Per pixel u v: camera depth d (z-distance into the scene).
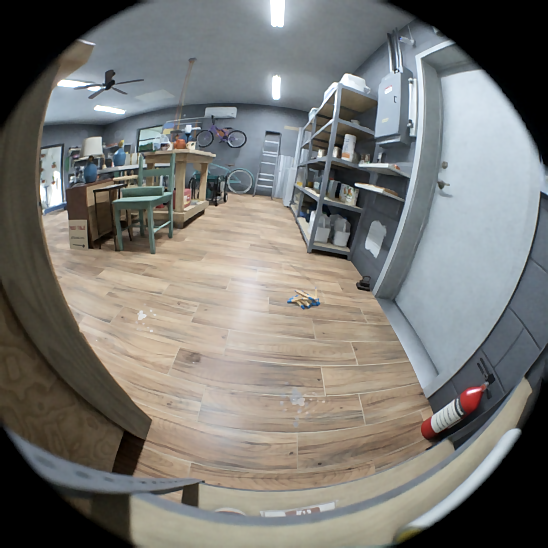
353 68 1.250
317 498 0.213
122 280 1.031
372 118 1.247
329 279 1.421
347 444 0.433
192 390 0.575
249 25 0.674
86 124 2.654
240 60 1.525
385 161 1.125
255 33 0.838
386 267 1.176
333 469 0.352
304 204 3.115
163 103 3.110
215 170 4.637
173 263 1.305
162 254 1.398
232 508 0.184
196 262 1.362
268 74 1.975
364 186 1.221
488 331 0.324
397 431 0.440
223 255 1.515
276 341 0.849
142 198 1.188
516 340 0.171
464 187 0.558
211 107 3.512
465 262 0.610
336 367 0.744
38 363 0.114
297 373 0.708
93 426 0.200
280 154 4.364
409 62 0.405
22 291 0.090
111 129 3.616
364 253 1.548
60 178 2.759
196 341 0.776
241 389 0.618
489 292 0.428
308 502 0.205
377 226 1.351
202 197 2.454
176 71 1.638
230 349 0.773
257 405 0.569
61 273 0.922
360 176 1.654
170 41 0.757
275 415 0.541
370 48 0.681
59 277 0.879
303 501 0.209
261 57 1.427
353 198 1.586
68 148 2.478
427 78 0.376
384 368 0.735
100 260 1.179
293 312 1.042
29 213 0.087
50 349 0.132
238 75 2.053
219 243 1.712
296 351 0.810
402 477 0.205
